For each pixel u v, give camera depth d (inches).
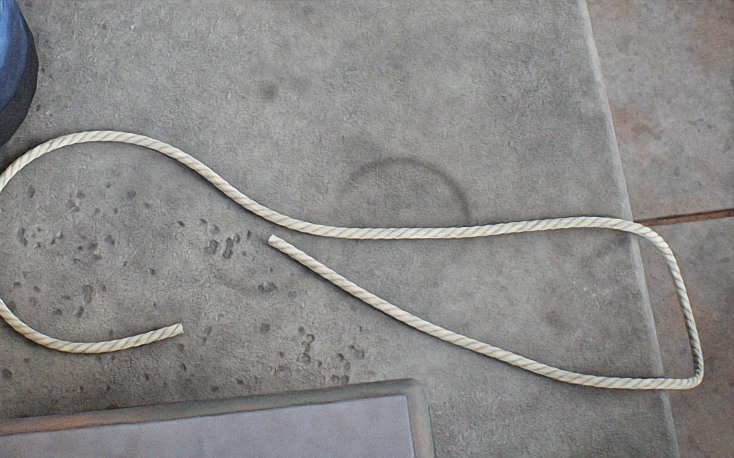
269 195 35.10
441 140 35.60
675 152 70.79
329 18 36.88
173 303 34.09
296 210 34.95
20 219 34.91
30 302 34.12
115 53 36.56
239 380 33.38
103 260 34.50
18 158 35.31
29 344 33.73
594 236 34.62
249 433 29.74
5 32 33.46
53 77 36.32
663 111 71.62
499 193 35.06
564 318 33.86
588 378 32.97
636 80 72.27
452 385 33.29
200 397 33.24
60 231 34.79
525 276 34.26
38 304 34.10
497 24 36.78
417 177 35.24
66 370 33.49
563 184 35.13
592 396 33.14
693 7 73.81
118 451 29.62
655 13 73.69
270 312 33.99
